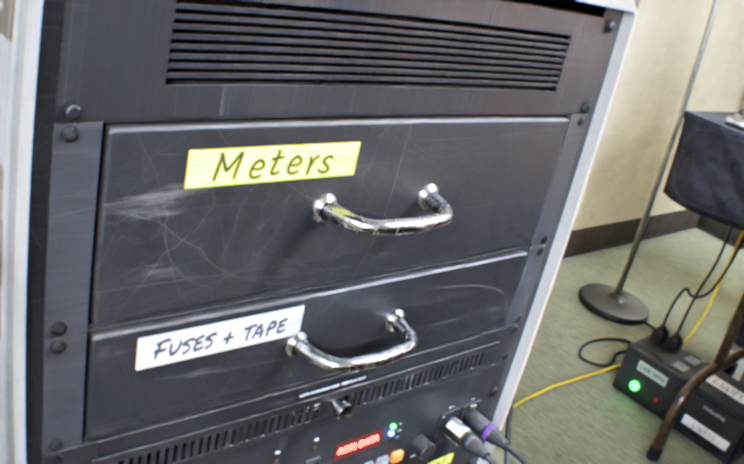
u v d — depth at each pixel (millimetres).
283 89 480
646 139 2689
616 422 1787
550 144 685
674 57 2578
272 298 560
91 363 476
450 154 604
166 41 416
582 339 2137
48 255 427
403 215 601
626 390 1900
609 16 668
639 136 2647
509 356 809
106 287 458
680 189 1470
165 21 410
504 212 685
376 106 536
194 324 515
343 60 500
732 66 2904
